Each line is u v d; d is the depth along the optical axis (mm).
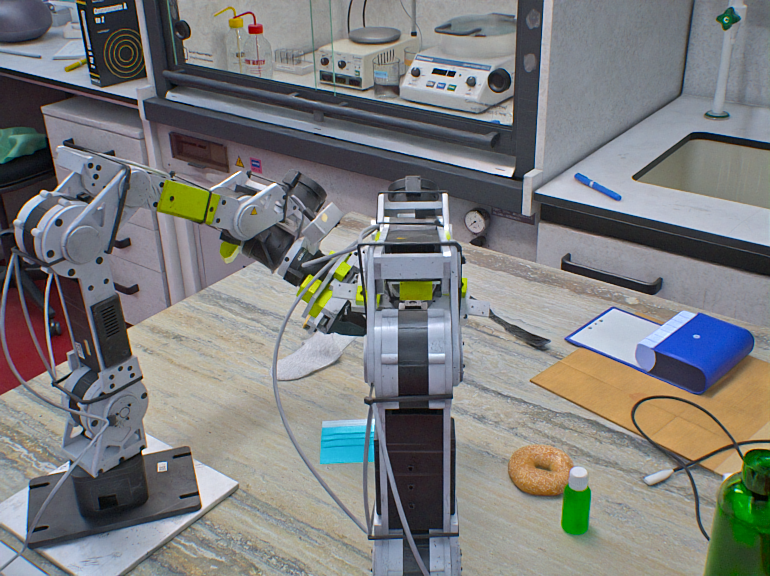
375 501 869
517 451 1232
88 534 1133
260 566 1093
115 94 2517
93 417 1078
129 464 1137
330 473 1240
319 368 1462
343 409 1369
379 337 745
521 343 1521
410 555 842
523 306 1631
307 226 1196
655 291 1740
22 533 1143
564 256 1844
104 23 2519
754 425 1304
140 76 2647
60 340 3119
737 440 1275
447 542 849
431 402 751
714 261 1684
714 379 1365
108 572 1081
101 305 1047
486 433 1309
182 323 1610
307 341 1523
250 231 1177
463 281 1147
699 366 1354
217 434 1324
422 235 897
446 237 862
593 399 1369
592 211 1758
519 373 1442
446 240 799
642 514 1155
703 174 2155
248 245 1240
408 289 1012
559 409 1355
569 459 1220
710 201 1753
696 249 1696
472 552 1104
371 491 1206
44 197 1012
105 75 2569
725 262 1672
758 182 2085
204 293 1706
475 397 1388
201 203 1110
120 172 1014
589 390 1389
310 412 1365
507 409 1359
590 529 1134
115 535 1134
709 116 2186
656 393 1378
